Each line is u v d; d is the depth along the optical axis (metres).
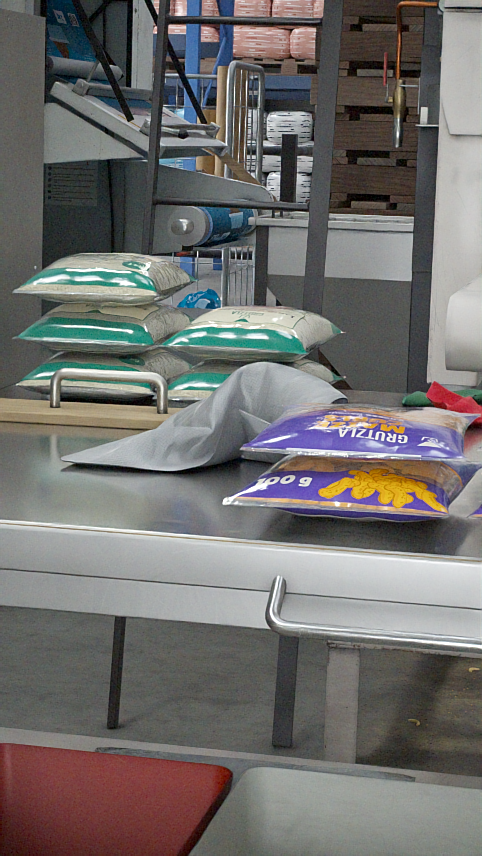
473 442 1.935
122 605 1.503
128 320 2.111
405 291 4.254
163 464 1.724
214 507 1.557
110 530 1.459
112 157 4.567
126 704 3.213
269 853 1.894
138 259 2.161
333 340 4.345
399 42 4.066
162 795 1.905
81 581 1.508
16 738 2.410
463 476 1.559
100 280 2.081
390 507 1.440
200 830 1.738
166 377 2.205
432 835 1.857
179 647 3.579
